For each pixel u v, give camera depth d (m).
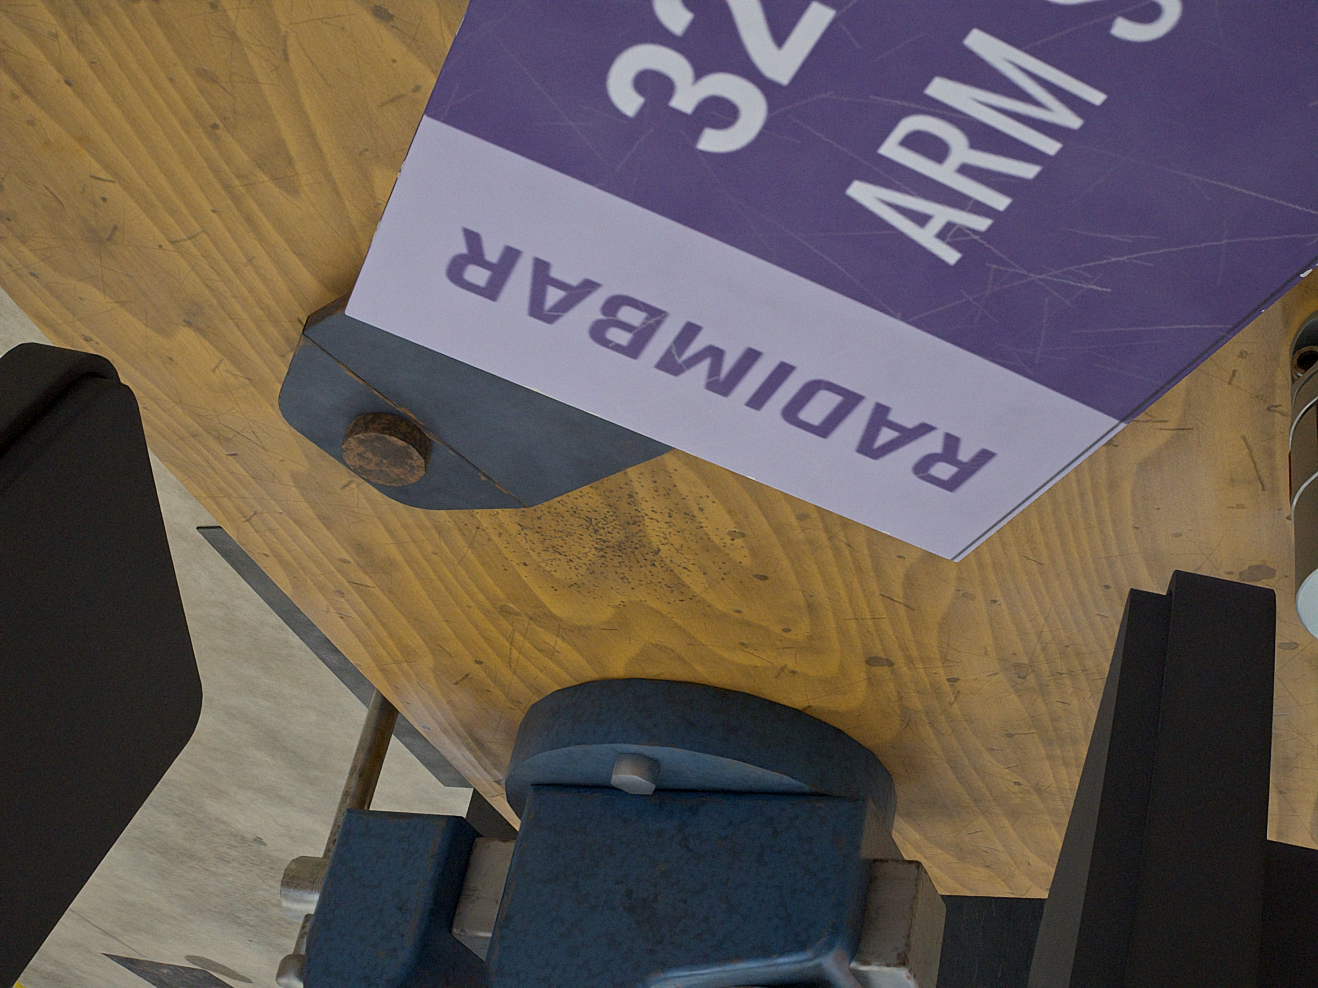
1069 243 0.258
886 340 0.288
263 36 0.392
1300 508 0.374
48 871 0.094
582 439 0.490
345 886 0.685
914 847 0.736
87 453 0.091
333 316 0.460
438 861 0.678
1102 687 0.578
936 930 0.639
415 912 0.665
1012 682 0.588
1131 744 0.069
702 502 0.530
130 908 4.626
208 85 0.410
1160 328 0.270
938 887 0.773
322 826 3.558
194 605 2.727
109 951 5.213
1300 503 0.375
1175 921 0.060
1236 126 0.229
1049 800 0.666
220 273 0.478
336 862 0.694
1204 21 0.215
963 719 0.620
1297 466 0.381
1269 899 0.070
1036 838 0.702
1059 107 0.234
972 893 0.771
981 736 0.629
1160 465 0.463
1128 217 0.250
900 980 0.606
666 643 0.617
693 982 0.605
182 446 0.569
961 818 0.699
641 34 0.240
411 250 0.294
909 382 0.296
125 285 0.493
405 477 0.506
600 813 0.658
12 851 0.090
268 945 4.596
